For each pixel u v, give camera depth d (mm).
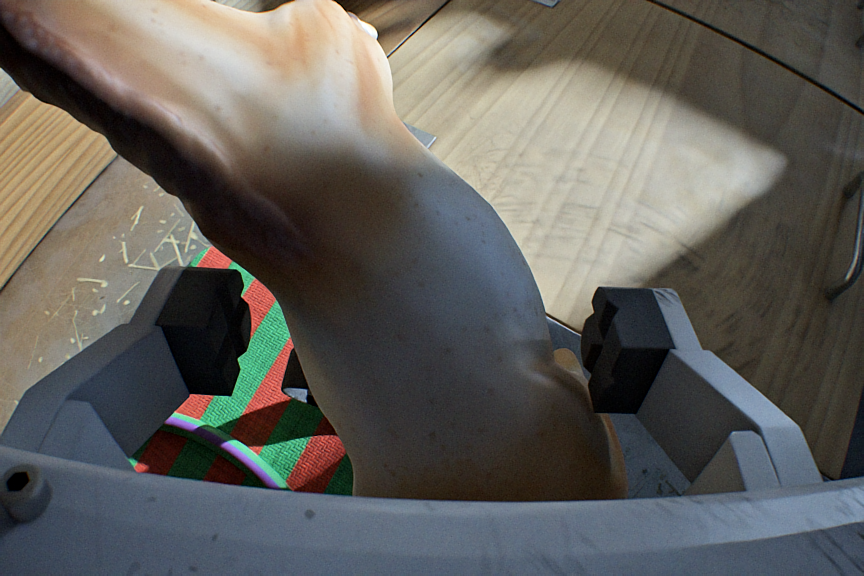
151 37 61
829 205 384
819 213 380
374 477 89
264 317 291
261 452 259
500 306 88
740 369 326
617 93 432
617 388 87
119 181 338
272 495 51
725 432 73
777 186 391
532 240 368
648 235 370
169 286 85
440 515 50
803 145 412
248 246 76
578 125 415
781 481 61
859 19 518
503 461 82
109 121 59
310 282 81
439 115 419
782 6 512
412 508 51
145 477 51
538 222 374
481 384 84
